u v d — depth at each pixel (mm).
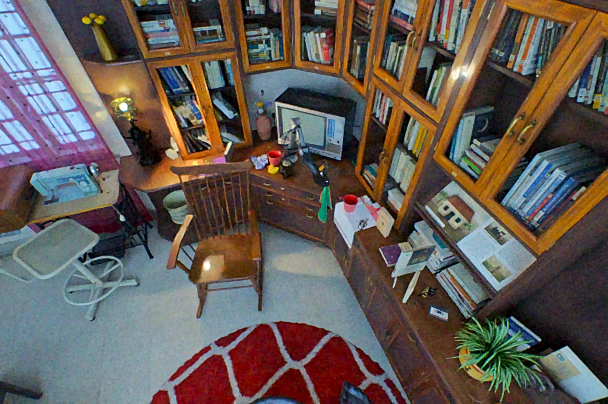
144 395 2040
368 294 2150
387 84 1654
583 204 885
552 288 1314
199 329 2350
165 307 2474
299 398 2023
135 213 2712
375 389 2061
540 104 925
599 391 1143
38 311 2447
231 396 2031
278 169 2432
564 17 809
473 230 1454
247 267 2266
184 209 2858
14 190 2031
